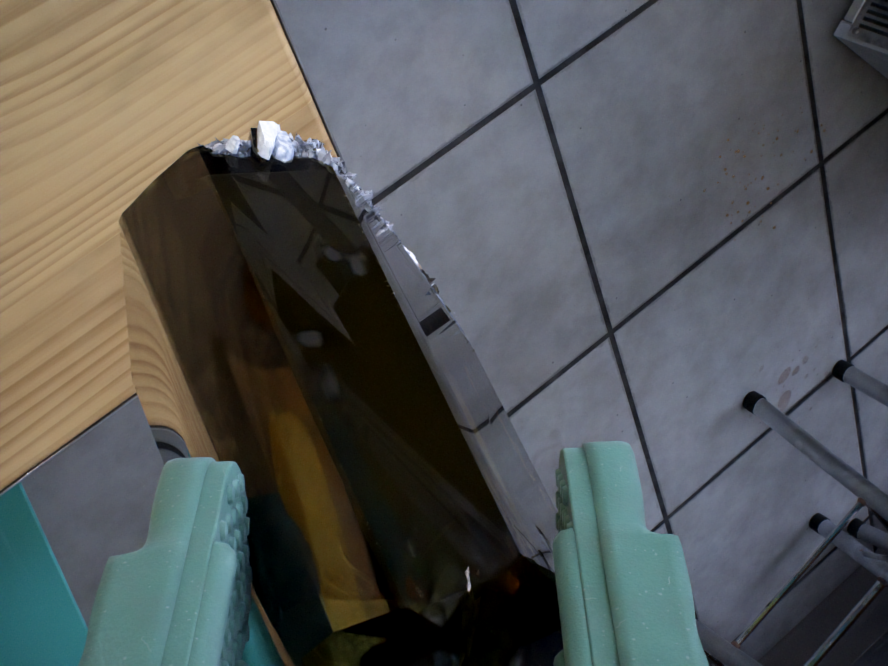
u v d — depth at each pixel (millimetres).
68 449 1416
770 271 1996
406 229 1558
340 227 275
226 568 191
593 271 1772
